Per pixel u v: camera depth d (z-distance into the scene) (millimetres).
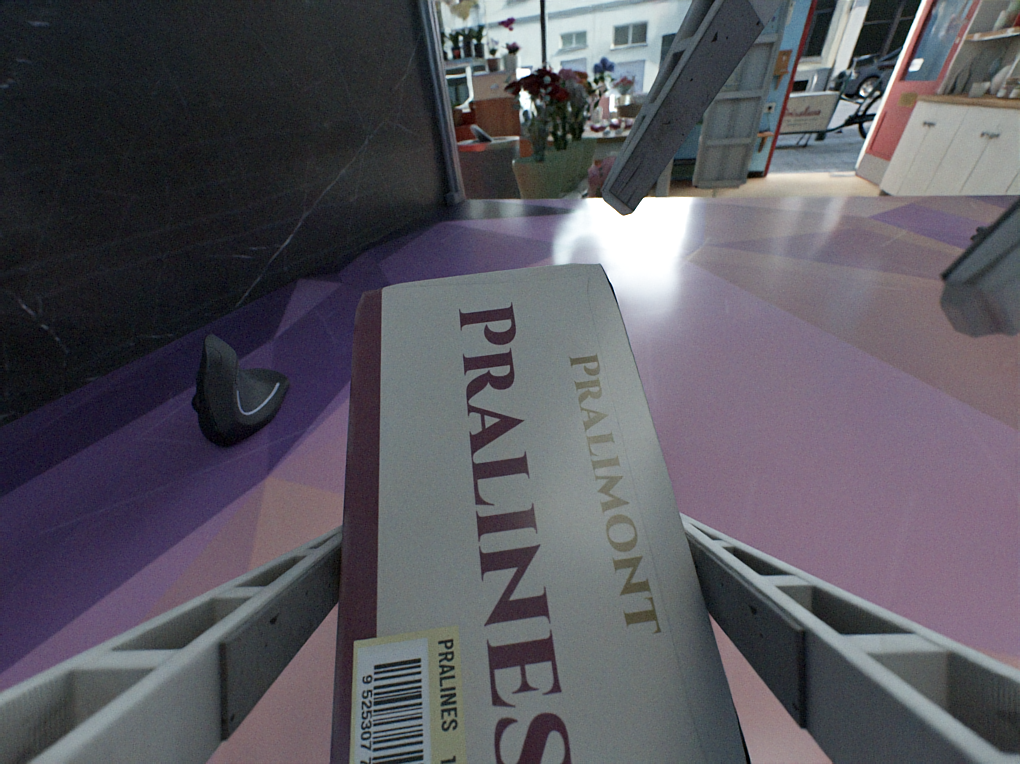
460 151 2181
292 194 639
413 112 887
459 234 819
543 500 82
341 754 65
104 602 230
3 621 226
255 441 337
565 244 706
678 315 456
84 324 430
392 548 79
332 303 572
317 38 639
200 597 61
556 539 78
